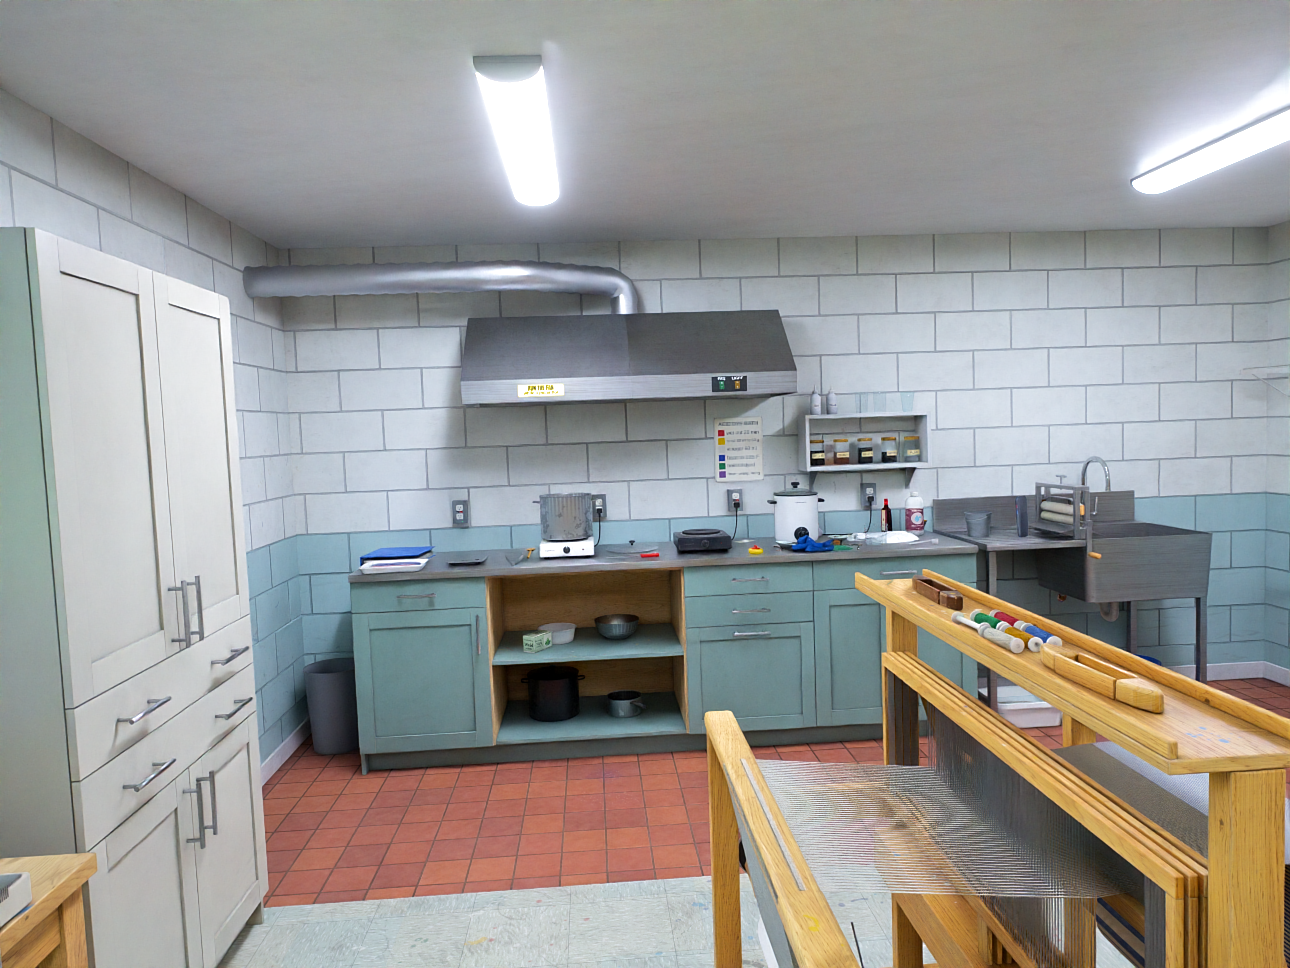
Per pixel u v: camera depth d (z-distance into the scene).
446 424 4.336
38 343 1.676
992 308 4.490
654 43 2.117
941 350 4.486
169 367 2.175
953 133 2.874
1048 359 4.531
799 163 3.145
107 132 2.580
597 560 3.876
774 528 4.484
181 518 2.205
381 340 4.288
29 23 1.904
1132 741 1.023
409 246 4.269
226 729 2.419
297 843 3.190
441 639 3.786
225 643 2.435
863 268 4.430
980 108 2.649
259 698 3.765
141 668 1.983
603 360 3.899
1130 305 4.540
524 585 4.386
